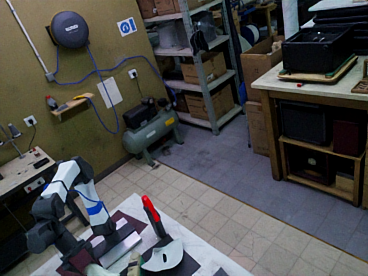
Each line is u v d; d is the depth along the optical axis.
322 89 1.706
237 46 3.232
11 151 2.571
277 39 2.643
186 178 2.871
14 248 2.460
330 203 2.146
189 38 2.845
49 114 2.724
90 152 3.099
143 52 3.278
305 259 1.830
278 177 2.460
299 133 2.108
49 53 2.609
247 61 2.413
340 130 1.816
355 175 1.916
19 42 2.432
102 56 2.957
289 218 2.131
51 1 2.529
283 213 2.184
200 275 1.033
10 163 2.509
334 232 1.936
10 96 2.473
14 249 2.449
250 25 5.519
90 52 2.863
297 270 1.784
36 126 2.669
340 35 1.682
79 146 2.999
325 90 1.686
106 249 1.221
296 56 1.824
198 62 2.942
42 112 2.678
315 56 1.733
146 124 3.151
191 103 3.595
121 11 2.991
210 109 3.226
